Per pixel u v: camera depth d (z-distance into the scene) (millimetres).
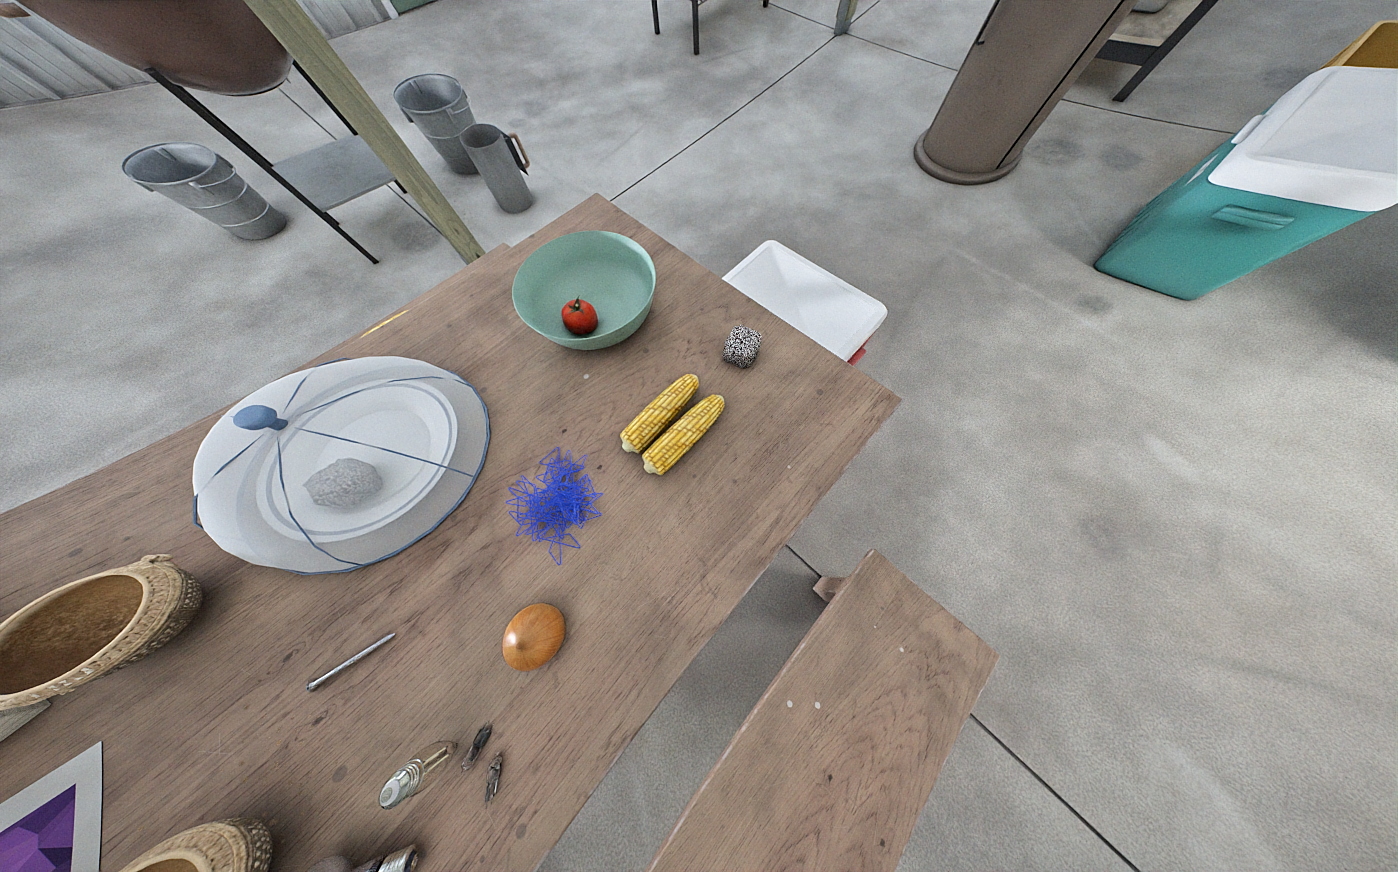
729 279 1204
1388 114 1322
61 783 461
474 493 569
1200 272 1493
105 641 496
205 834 386
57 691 440
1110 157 1937
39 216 1943
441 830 419
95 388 1566
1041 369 1471
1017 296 1623
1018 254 1720
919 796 639
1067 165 1936
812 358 651
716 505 548
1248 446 1324
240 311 1721
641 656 471
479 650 482
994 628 1116
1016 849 944
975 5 2579
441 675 473
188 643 505
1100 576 1169
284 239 1906
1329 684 1075
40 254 1849
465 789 430
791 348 662
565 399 634
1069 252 1709
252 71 1327
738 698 1061
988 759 1002
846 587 766
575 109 2344
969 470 1313
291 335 1663
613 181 2059
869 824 627
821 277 1197
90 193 2015
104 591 498
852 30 2573
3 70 2218
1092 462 1313
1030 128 1757
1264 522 1228
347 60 2556
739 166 2076
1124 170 1894
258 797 441
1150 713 1042
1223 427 1352
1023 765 1004
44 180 2041
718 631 1129
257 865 389
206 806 443
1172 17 1999
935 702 686
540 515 551
